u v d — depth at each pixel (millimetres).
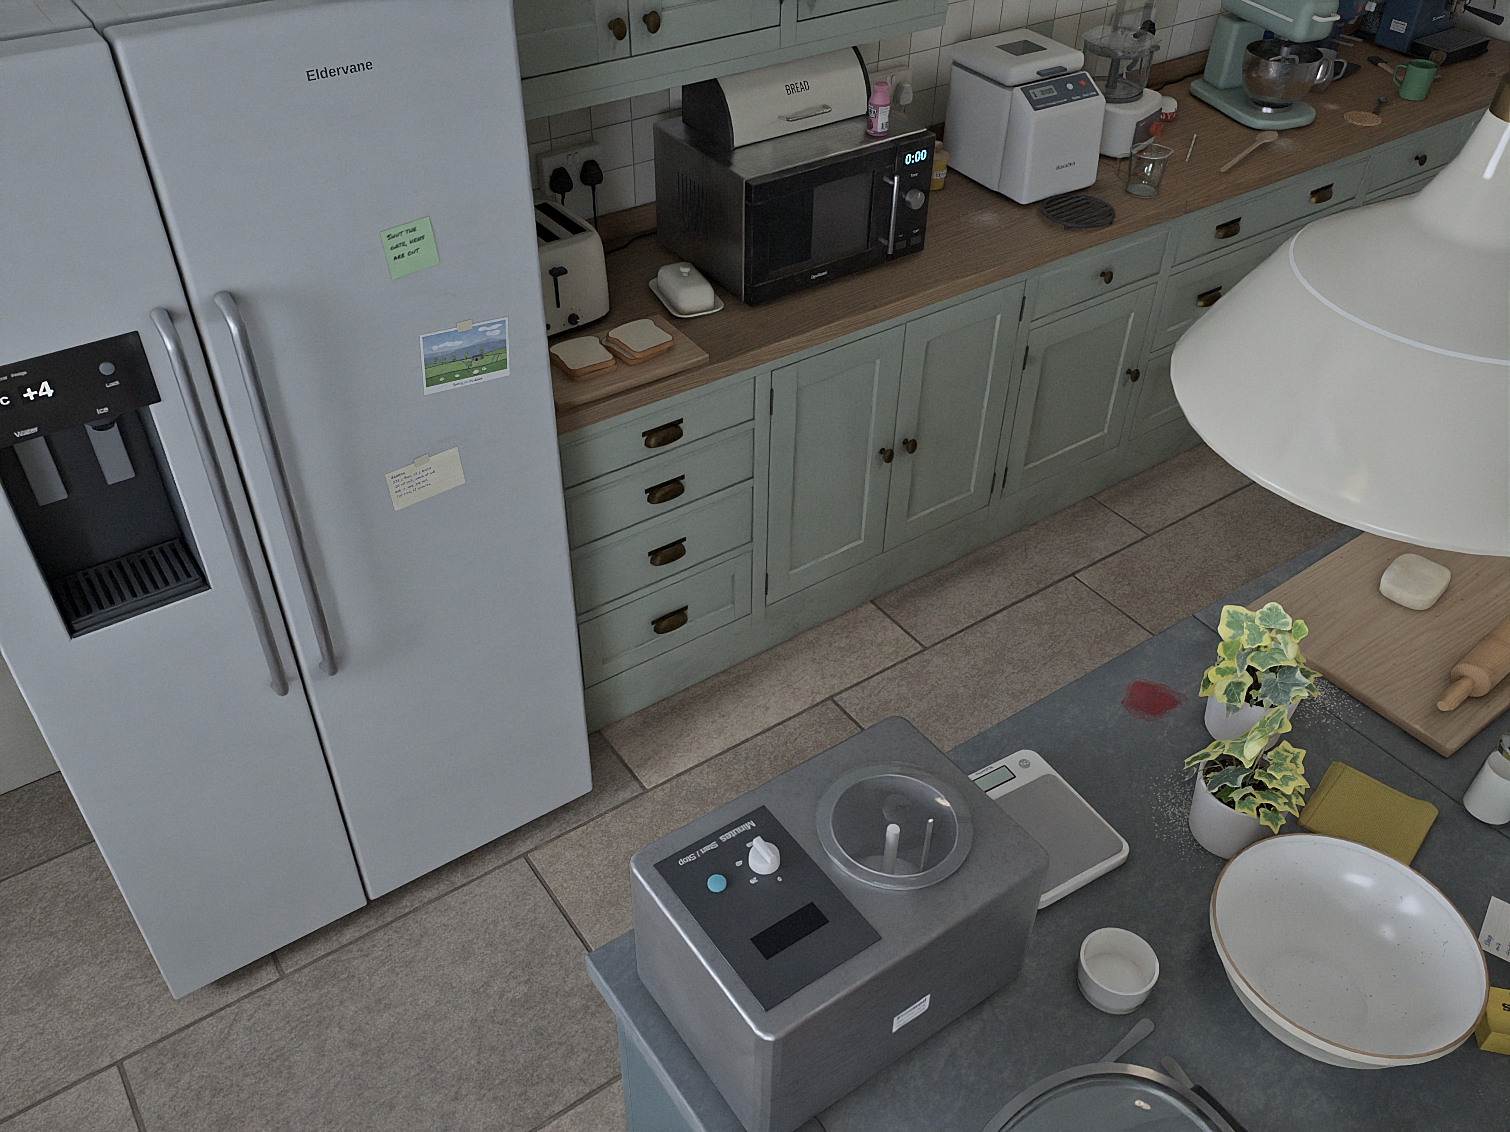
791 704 3156
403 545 2175
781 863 1388
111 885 2723
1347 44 3870
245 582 1970
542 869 2769
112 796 2108
